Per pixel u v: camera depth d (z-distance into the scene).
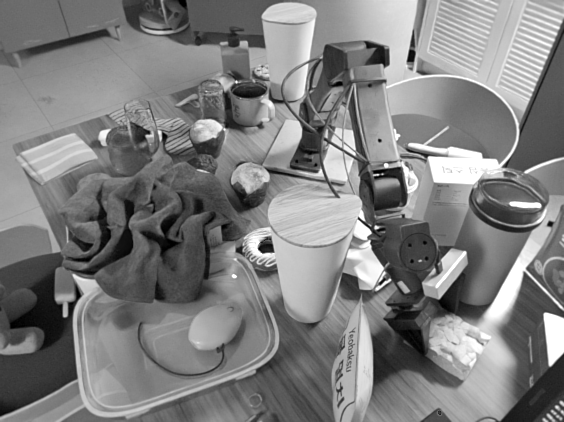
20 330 1.044
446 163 0.901
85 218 0.902
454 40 2.674
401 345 0.820
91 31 3.072
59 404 0.988
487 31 2.489
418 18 2.905
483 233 0.761
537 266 0.885
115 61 3.074
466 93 1.673
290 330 0.838
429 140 1.641
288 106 0.749
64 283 1.173
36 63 3.045
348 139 1.220
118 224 0.847
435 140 1.651
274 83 1.332
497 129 1.602
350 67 0.769
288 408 0.740
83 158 1.157
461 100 1.691
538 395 0.599
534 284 0.915
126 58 3.104
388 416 0.733
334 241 0.668
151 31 3.313
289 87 1.329
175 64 3.053
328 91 0.897
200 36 3.345
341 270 0.786
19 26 2.812
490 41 2.494
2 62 3.050
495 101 1.604
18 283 1.201
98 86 2.850
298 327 0.843
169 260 0.837
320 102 0.970
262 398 0.751
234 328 0.790
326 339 0.826
